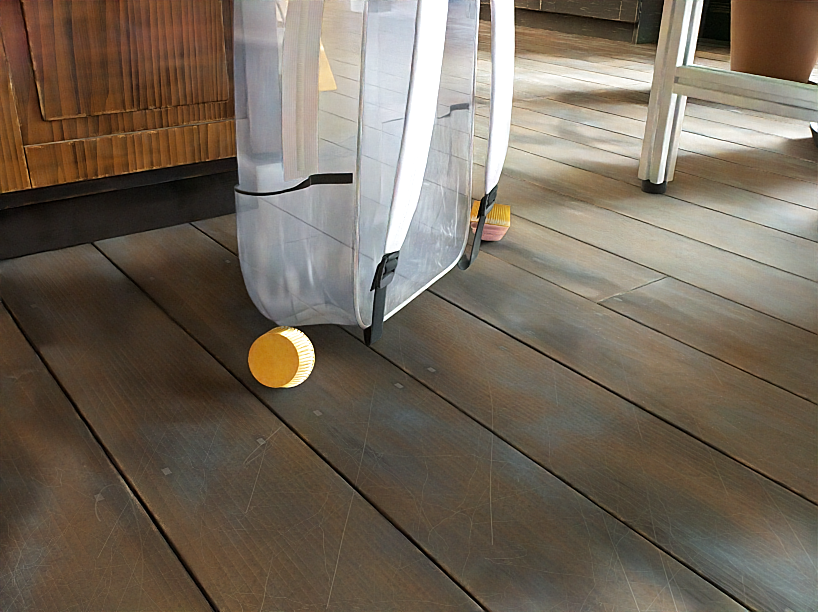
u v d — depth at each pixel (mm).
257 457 705
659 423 767
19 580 569
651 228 1261
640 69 2653
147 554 595
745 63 2216
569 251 1164
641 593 571
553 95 2218
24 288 1010
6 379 813
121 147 1088
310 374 834
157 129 1112
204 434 735
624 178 1506
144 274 1056
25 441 718
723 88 1269
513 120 1927
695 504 661
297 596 562
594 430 754
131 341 891
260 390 804
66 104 1027
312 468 693
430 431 746
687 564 599
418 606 556
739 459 718
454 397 801
